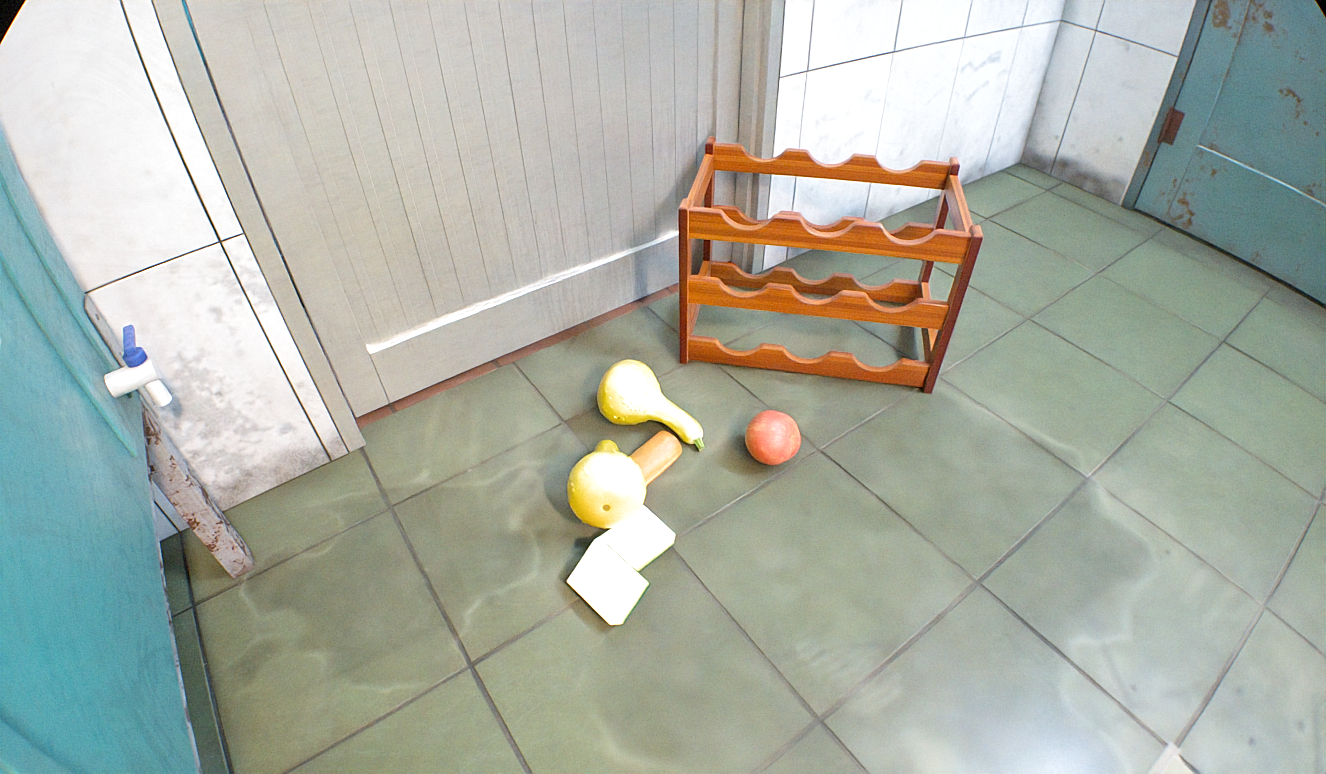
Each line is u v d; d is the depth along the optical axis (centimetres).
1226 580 83.8
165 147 66.5
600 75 101.6
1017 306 131.3
